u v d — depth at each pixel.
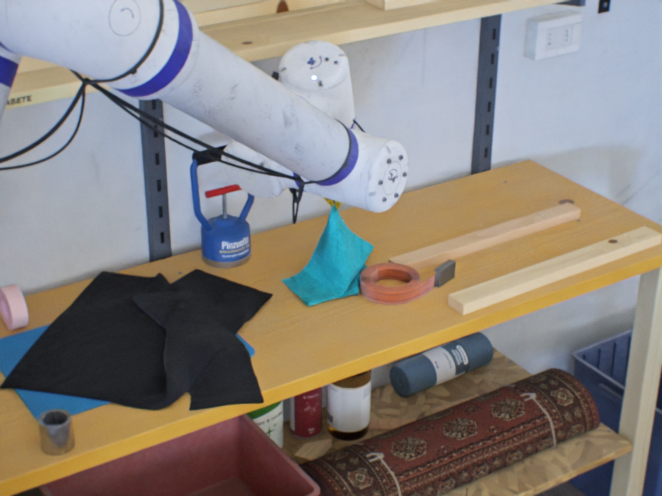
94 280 2.062
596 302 2.901
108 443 1.658
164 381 1.781
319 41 1.756
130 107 1.277
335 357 1.855
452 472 2.225
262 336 1.908
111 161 2.039
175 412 1.724
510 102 2.489
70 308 1.976
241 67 1.341
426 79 2.343
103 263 2.108
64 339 1.884
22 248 2.012
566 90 2.563
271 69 2.141
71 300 2.006
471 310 1.976
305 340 1.898
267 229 2.275
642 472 2.463
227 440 2.242
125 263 2.133
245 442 2.225
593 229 2.252
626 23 2.584
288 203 2.278
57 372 1.801
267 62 2.130
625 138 2.727
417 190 2.402
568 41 2.462
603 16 2.538
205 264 2.121
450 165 2.467
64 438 1.626
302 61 1.735
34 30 1.131
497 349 2.771
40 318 1.954
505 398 2.368
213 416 1.737
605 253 2.123
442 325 1.941
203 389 1.770
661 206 2.893
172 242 2.170
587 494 2.863
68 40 1.128
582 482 2.866
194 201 2.059
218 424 2.216
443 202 2.353
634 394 2.371
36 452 1.639
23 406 1.735
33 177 1.972
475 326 1.967
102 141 2.015
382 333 1.918
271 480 2.165
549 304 2.047
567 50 2.468
